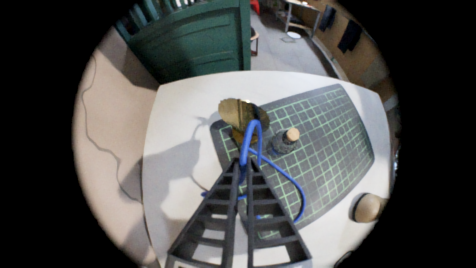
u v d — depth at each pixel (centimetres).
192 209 20.2
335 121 23.1
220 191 7.4
